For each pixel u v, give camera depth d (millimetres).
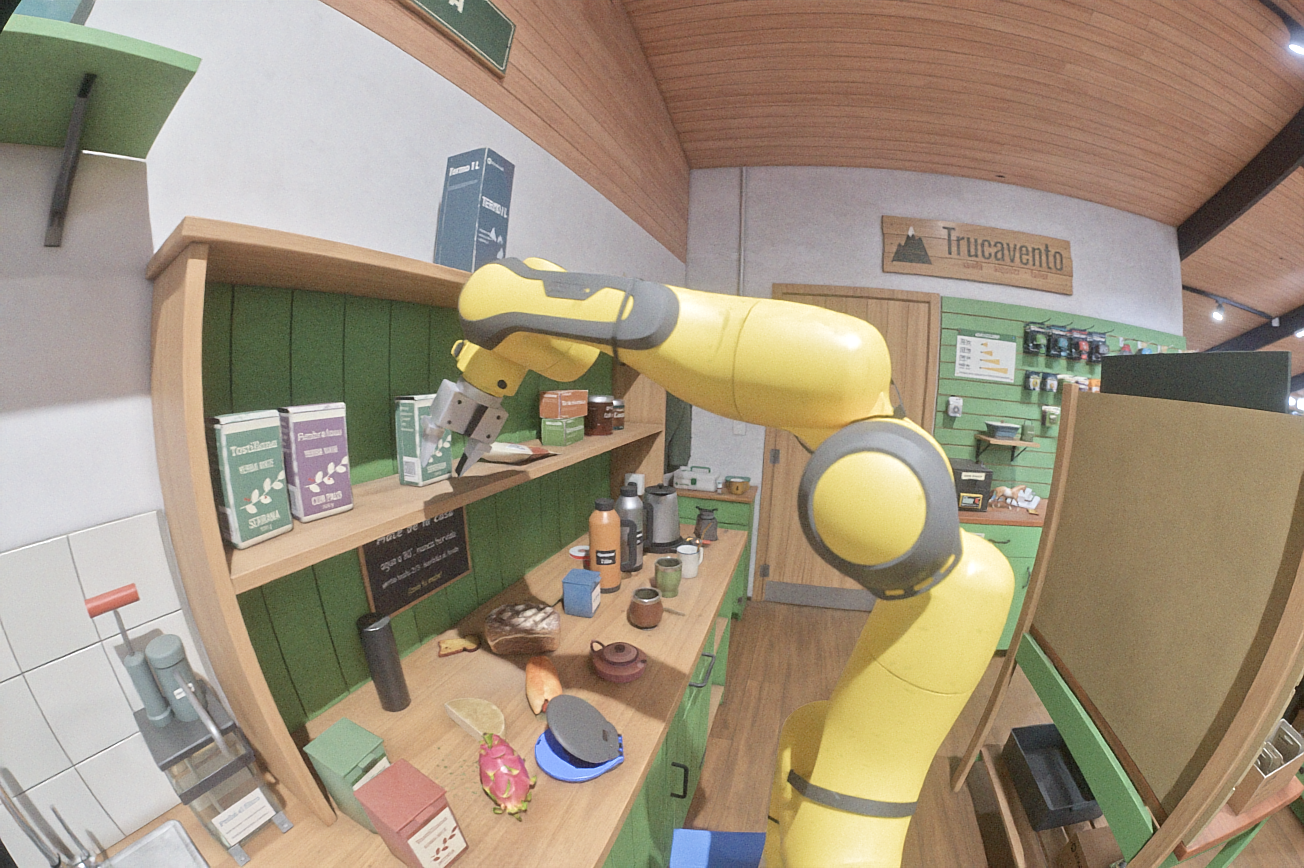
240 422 365
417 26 589
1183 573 505
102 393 239
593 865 408
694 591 1241
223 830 217
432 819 349
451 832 371
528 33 929
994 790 989
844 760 290
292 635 529
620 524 1218
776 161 2449
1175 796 313
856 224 2427
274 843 270
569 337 370
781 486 2764
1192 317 2618
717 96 1965
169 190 276
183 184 294
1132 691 560
